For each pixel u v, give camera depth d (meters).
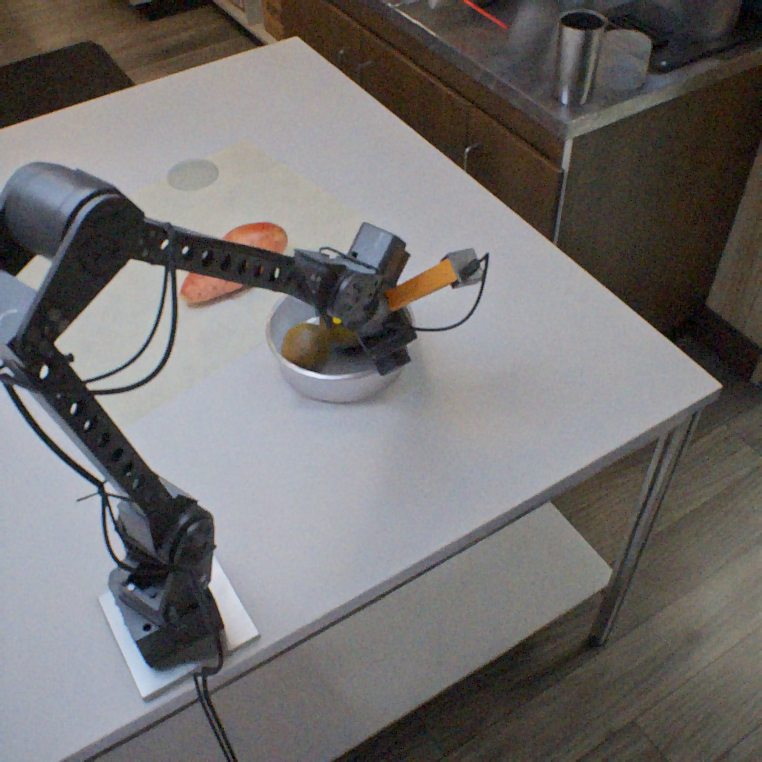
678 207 1.977
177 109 1.788
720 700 1.752
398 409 1.219
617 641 1.848
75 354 1.310
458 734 1.724
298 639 1.015
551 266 1.417
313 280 0.910
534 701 1.765
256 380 1.264
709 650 1.826
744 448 2.188
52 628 1.005
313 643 1.625
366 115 1.749
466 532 1.080
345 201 1.552
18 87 3.549
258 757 1.483
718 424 2.243
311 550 1.069
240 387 1.255
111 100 1.823
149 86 1.858
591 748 1.696
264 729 1.516
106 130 1.742
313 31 2.334
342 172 1.614
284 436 1.192
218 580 1.030
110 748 0.962
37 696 0.949
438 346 1.300
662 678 1.788
